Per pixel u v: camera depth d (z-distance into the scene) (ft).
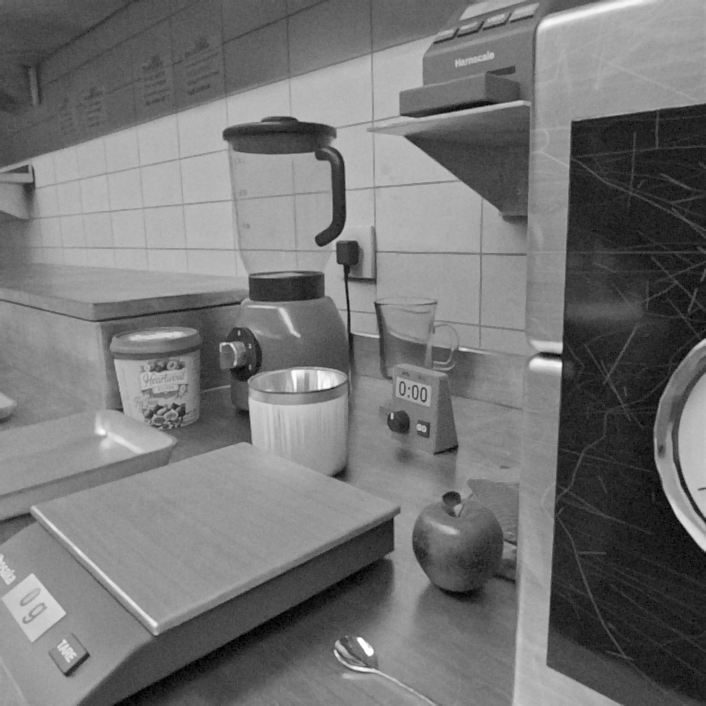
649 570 0.551
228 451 1.830
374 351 3.231
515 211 2.581
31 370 3.502
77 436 2.385
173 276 4.096
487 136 2.217
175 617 1.056
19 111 6.845
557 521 0.612
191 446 2.306
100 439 2.393
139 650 1.036
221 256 4.296
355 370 3.360
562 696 0.645
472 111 1.743
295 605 1.317
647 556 0.550
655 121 0.489
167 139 4.582
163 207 4.784
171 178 4.627
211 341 3.101
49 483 1.763
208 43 4.009
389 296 3.208
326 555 1.326
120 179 5.252
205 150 4.236
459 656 1.145
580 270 0.555
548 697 0.659
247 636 1.219
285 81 3.528
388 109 3.015
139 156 4.941
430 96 1.853
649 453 0.535
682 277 0.493
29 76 6.274
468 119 1.840
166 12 4.326
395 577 1.413
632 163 0.507
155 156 4.752
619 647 0.583
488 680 1.081
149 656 1.050
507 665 1.117
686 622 0.533
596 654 0.603
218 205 4.224
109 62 5.074
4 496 1.681
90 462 2.155
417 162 2.939
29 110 6.608
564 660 0.631
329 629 1.235
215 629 1.142
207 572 1.184
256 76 3.711
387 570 1.443
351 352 3.361
